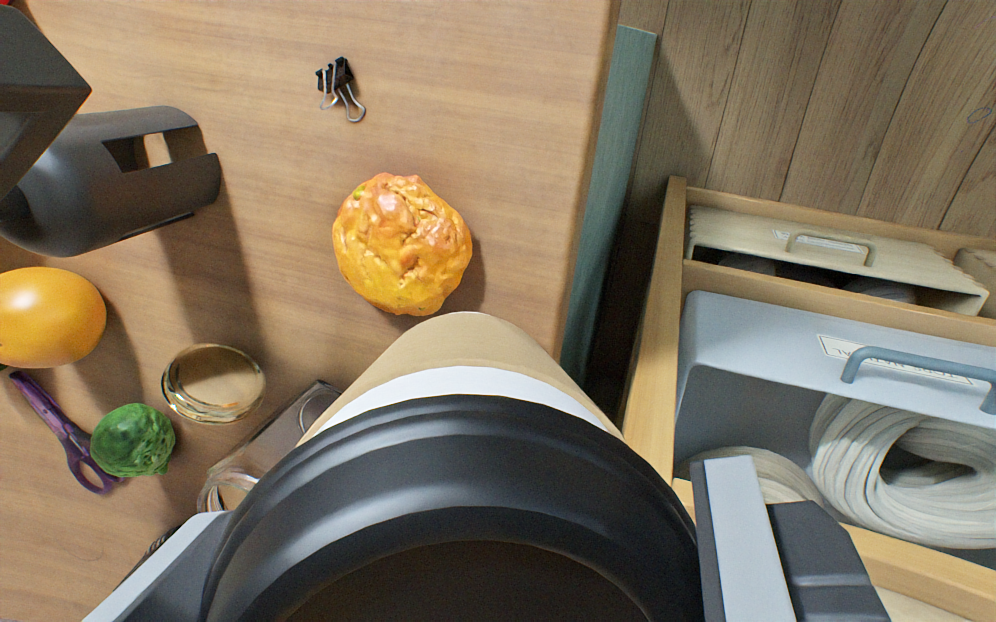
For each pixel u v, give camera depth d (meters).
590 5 0.278
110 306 0.447
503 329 0.128
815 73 0.941
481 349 0.098
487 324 0.129
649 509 0.068
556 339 0.356
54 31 0.366
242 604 0.058
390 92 0.321
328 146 0.344
